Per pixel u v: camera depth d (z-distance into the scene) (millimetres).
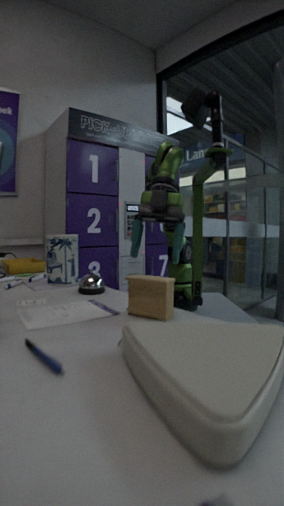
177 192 591
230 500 139
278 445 181
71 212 1402
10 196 1534
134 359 303
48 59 1582
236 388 204
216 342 303
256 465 166
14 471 160
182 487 155
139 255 1735
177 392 210
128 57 2020
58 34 1598
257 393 194
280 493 135
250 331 331
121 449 195
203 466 173
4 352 362
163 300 517
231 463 165
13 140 1498
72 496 146
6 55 1390
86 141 1444
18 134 1510
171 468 173
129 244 1675
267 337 306
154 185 577
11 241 1540
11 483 148
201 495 147
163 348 292
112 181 1558
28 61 1493
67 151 1356
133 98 2091
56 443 196
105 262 1568
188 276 1083
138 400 265
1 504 129
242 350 276
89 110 1838
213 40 1690
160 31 1930
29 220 1630
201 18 1726
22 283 911
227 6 1535
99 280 770
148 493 151
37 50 1520
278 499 131
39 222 1675
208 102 578
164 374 238
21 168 1562
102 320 531
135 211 1679
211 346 292
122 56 1979
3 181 1487
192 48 1860
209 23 1691
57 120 1464
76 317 546
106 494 150
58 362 324
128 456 187
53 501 140
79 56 1731
